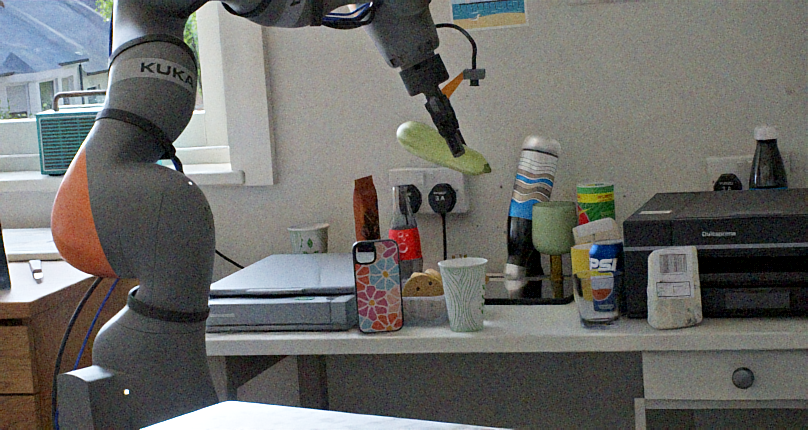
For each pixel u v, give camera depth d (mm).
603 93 3855
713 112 3803
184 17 3291
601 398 3943
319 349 3418
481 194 3950
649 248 3359
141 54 3166
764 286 3466
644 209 3483
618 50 3835
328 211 4042
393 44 3457
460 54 3921
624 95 3845
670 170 3841
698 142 3819
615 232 3639
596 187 3701
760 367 3246
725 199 3528
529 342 3315
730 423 3880
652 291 3280
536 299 3574
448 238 3982
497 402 4003
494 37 3898
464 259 3428
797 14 3735
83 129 4166
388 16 3438
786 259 3468
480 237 3963
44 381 3431
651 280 3283
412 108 3963
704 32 3786
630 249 3368
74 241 3074
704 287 3541
